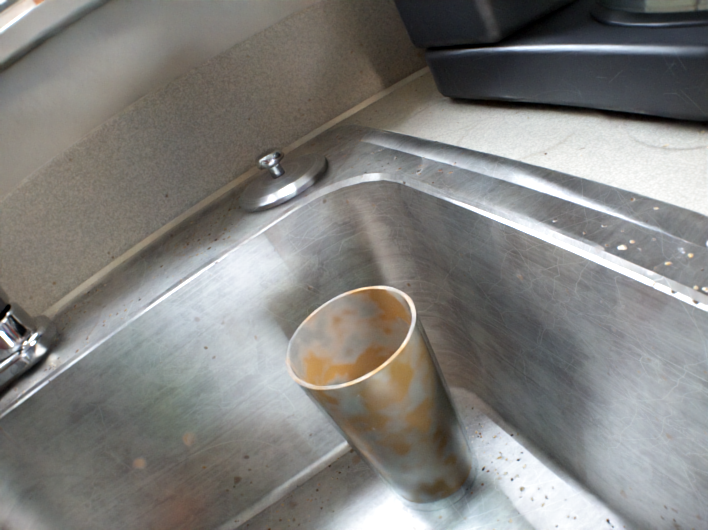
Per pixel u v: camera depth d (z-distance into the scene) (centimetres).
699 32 18.0
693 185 17.2
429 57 32.7
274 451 35.7
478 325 29.3
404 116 36.8
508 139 26.8
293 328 33.5
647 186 18.4
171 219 39.5
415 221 29.3
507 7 26.4
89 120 35.8
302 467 37.1
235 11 37.9
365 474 35.2
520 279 22.2
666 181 18.1
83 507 30.5
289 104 40.6
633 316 16.2
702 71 17.4
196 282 29.9
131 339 29.1
